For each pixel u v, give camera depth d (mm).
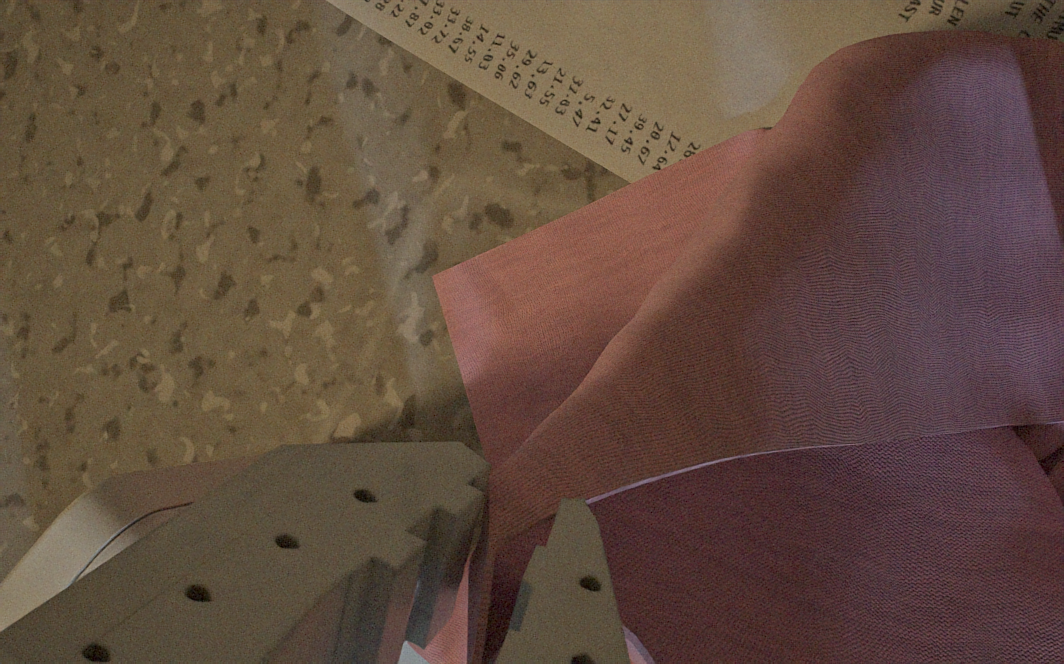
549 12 298
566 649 124
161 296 324
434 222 301
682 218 279
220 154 324
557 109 294
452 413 293
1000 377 240
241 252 318
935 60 237
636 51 289
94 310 331
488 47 302
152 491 226
